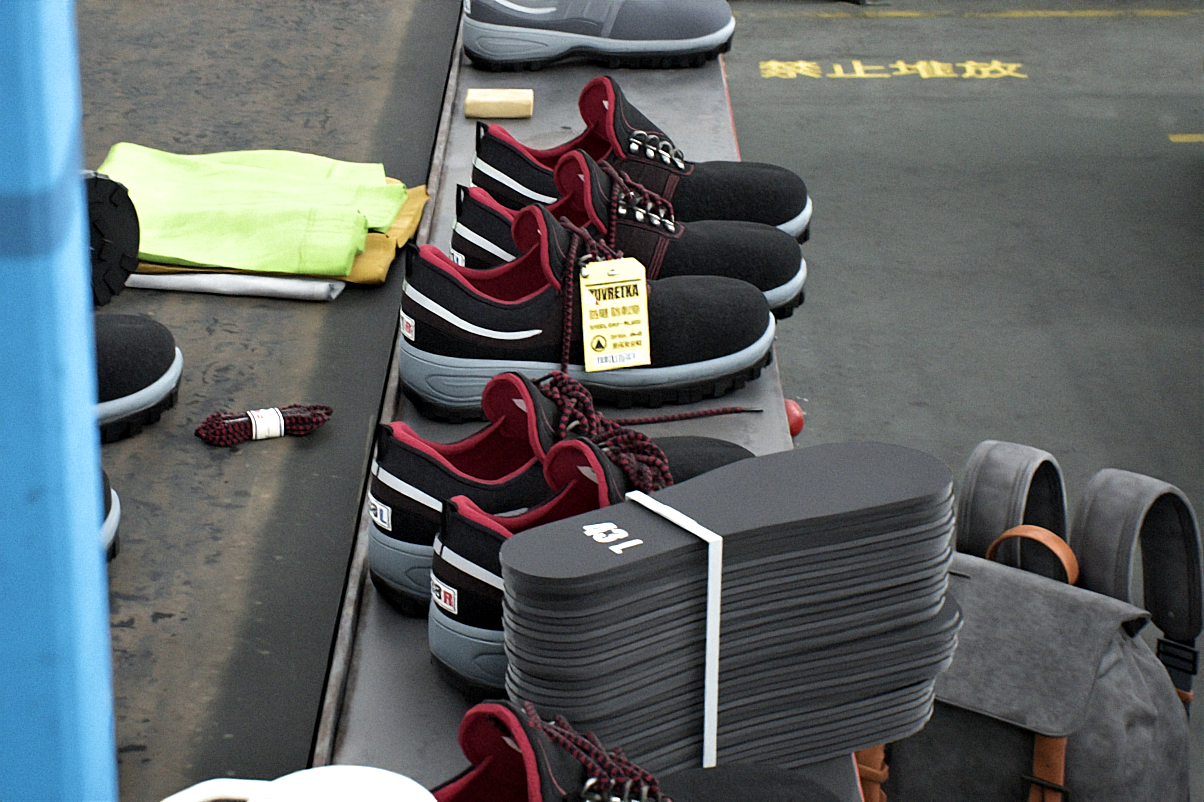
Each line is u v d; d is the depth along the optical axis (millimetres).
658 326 1867
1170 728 2309
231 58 2856
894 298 4248
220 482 1762
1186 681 2543
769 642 1366
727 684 1358
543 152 2184
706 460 1627
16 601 442
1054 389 3866
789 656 1375
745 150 5060
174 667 1512
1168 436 3696
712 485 1389
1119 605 2279
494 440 1622
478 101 2608
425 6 3078
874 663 1397
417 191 2313
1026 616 2297
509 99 2607
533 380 1619
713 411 1862
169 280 2127
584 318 1845
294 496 1738
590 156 1988
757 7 6184
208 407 1890
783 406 1879
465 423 1855
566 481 1514
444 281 1824
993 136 5124
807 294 4271
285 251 2130
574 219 2049
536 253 1901
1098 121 5211
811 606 1371
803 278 2035
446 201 2353
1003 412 3784
